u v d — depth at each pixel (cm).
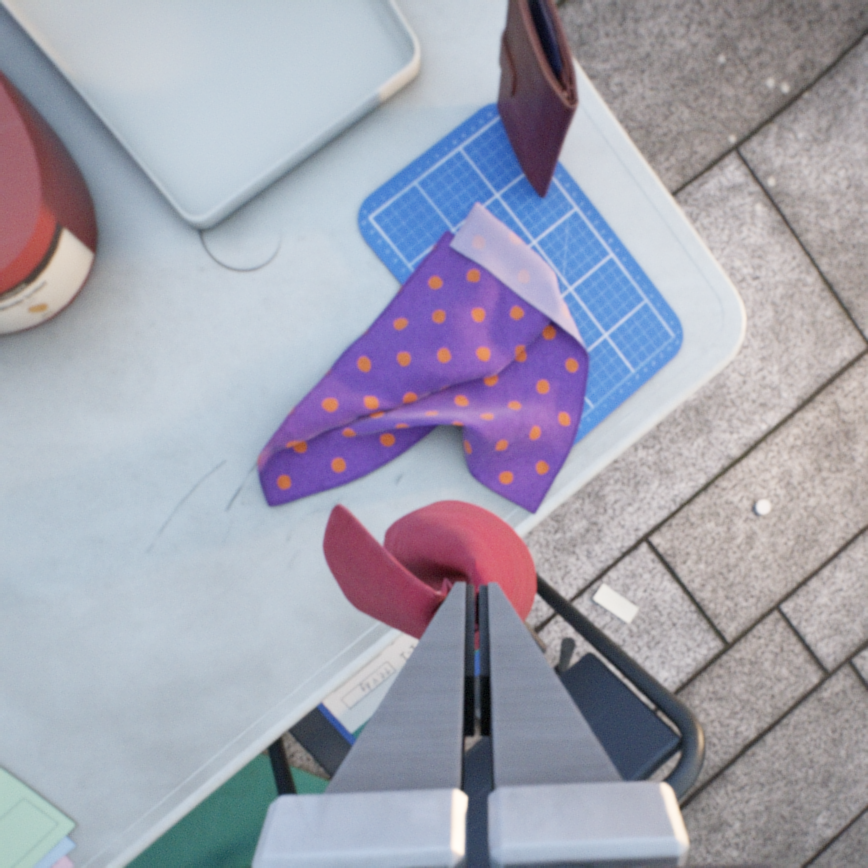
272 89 55.0
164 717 57.1
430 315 57.2
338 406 55.9
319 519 58.2
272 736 58.8
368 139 56.8
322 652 58.9
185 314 55.3
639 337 61.6
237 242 55.6
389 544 31.7
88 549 55.2
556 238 59.7
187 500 56.3
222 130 54.6
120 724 56.5
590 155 60.1
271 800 129.3
